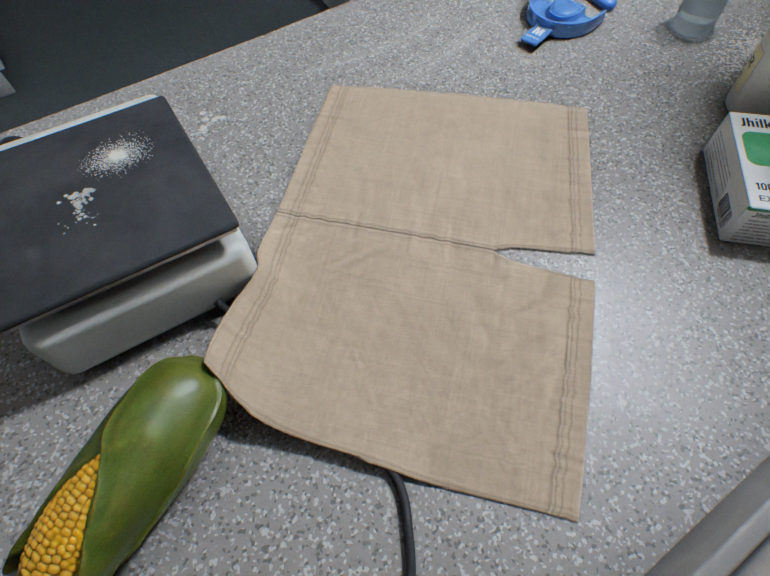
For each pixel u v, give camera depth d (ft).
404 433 1.065
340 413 1.075
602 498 1.009
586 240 1.328
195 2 7.169
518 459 1.039
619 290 1.258
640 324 1.209
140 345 1.189
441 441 1.060
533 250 1.323
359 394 1.108
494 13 1.877
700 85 1.656
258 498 1.013
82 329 1.011
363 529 0.982
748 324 1.207
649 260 1.304
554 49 1.763
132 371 1.155
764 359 1.161
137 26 6.875
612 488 1.019
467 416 1.088
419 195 1.412
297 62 1.736
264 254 1.249
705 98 1.623
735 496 0.961
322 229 1.352
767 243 1.307
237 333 1.115
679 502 1.005
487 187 1.425
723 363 1.156
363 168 1.465
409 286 1.259
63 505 0.838
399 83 1.676
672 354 1.168
